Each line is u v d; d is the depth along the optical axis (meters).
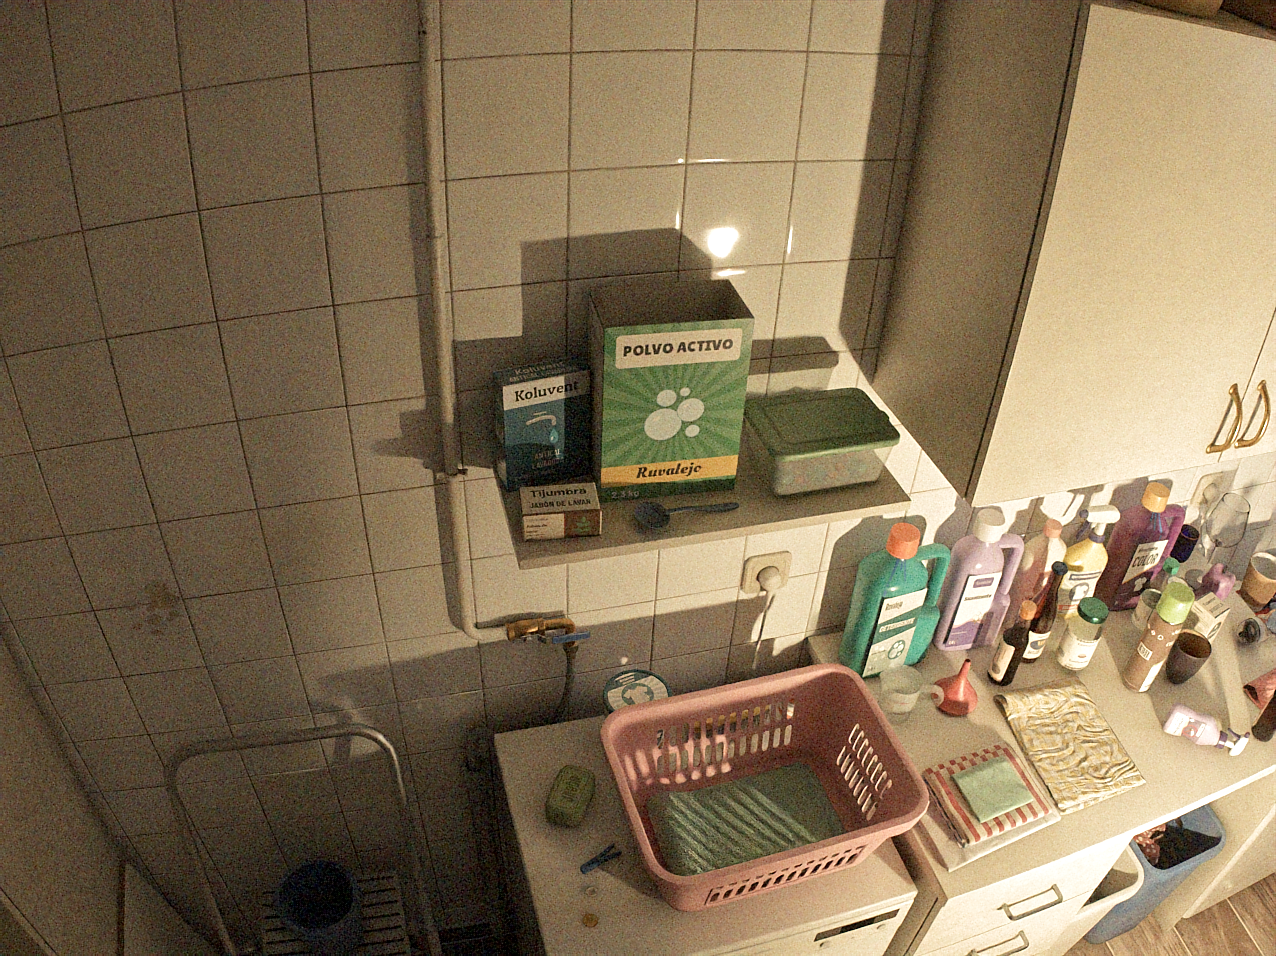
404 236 1.191
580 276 1.293
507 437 1.316
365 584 1.505
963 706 1.716
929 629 1.762
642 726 1.554
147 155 1.027
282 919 1.637
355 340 1.257
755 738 1.736
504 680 1.719
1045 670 1.813
